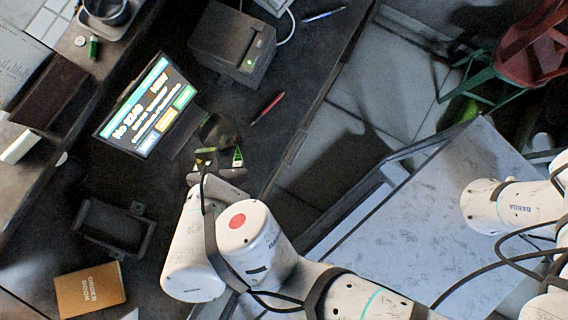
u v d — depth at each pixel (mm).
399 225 843
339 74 1836
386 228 842
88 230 803
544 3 1204
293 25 885
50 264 805
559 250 347
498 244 453
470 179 859
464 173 861
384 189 1492
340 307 396
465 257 830
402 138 1781
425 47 1856
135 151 759
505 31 1361
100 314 787
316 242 1511
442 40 1811
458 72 1833
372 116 1800
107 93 867
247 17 762
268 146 845
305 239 1560
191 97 809
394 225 843
